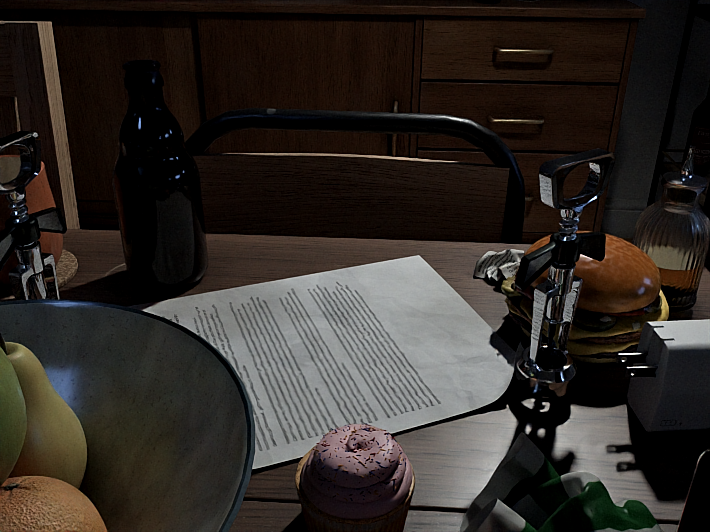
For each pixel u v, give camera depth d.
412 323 0.554
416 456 0.424
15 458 0.293
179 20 1.783
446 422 0.452
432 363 0.507
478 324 0.553
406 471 0.359
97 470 0.384
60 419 0.347
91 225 2.101
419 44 1.742
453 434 0.442
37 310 0.415
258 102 1.844
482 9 1.684
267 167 0.762
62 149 0.788
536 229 1.950
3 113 0.785
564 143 1.833
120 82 1.867
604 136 1.818
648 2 2.079
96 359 0.411
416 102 1.809
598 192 0.421
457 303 0.581
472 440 0.437
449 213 0.761
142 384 0.398
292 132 1.875
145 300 0.585
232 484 0.301
